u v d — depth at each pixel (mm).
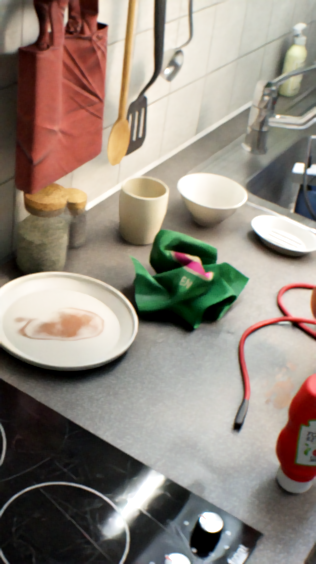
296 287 1224
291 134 1662
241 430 982
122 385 1041
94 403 1014
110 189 1425
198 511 876
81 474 915
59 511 873
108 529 855
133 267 1248
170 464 937
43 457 933
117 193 1426
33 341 1094
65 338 1101
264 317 1162
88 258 1263
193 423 990
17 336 1101
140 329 1131
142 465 927
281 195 1686
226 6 1472
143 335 1120
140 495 892
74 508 876
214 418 998
